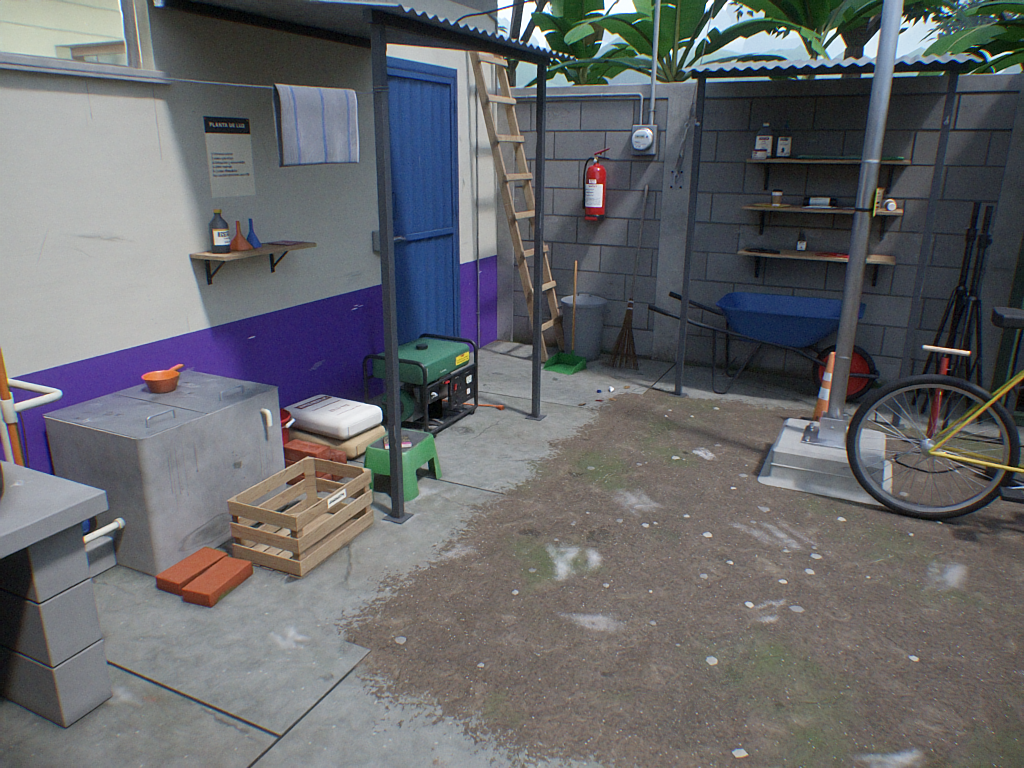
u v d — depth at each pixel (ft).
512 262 20.179
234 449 10.006
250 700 7.218
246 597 8.876
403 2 15.121
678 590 9.090
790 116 16.324
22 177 8.969
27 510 6.262
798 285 17.170
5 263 8.931
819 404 14.227
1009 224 15.087
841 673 7.657
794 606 8.768
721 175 17.270
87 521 9.229
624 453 13.199
